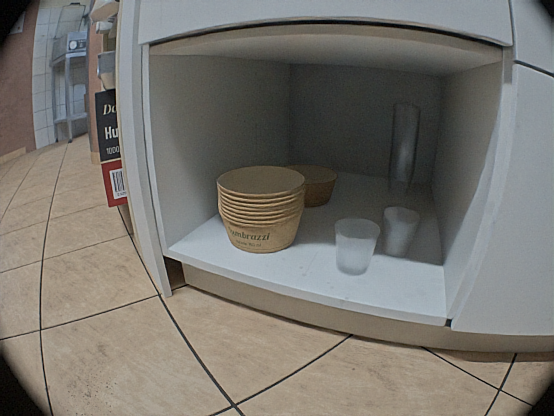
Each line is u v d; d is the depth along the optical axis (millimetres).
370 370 397
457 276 344
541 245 240
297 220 505
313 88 867
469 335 384
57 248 665
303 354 437
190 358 415
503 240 262
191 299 553
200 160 559
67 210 903
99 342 405
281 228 481
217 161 614
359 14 243
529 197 233
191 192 550
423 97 749
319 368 409
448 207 508
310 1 255
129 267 632
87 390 301
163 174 469
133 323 469
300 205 502
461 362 378
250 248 497
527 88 198
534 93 195
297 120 925
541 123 202
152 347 424
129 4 366
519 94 205
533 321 267
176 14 314
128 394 321
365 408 330
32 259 592
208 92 538
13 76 1642
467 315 309
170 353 418
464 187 396
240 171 567
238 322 504
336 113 870
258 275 446
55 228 770
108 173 629
